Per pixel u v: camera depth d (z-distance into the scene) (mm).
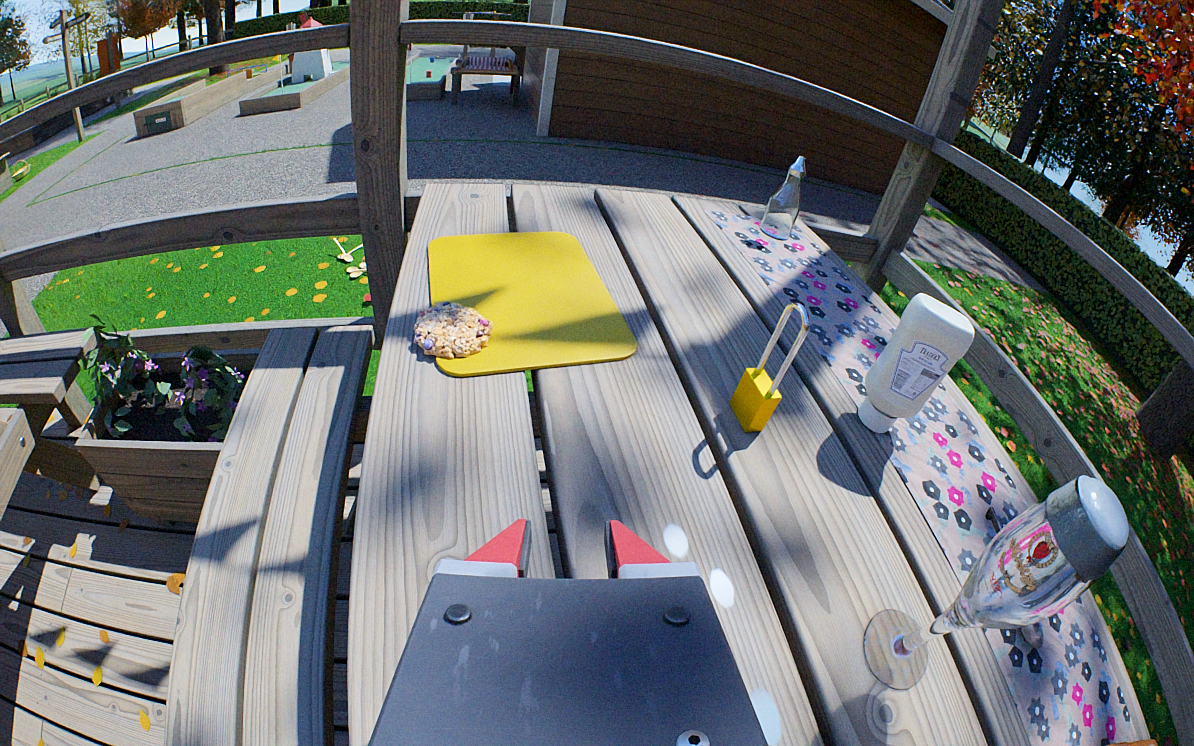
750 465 375
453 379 393
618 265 579
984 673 240
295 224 799
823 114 3707
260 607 448
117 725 445
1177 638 287
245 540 506
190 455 686
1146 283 2581
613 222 676
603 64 3158
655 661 85
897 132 866
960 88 785
